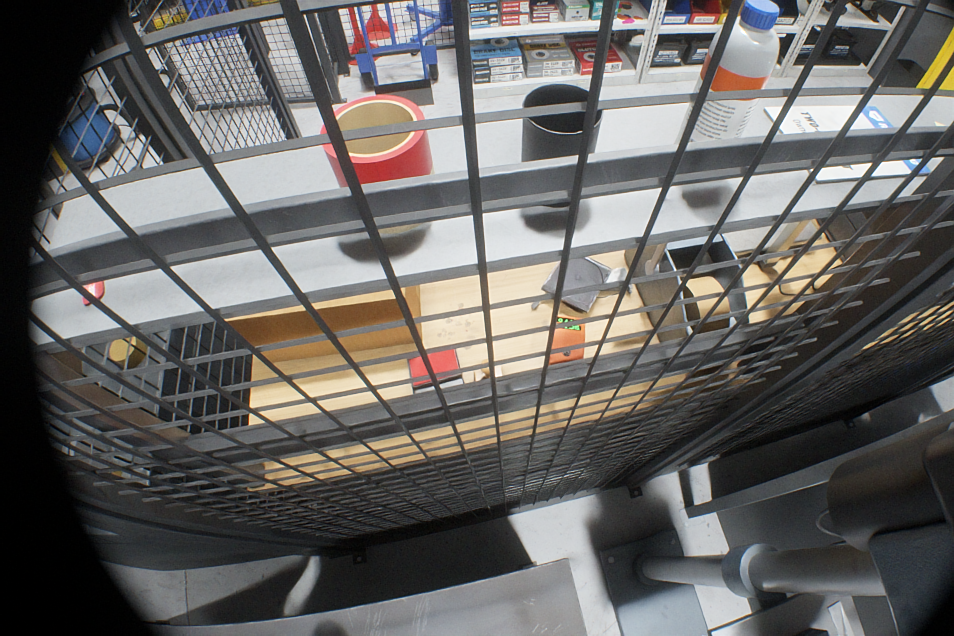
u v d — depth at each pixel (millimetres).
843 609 729
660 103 185
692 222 485
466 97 157
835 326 550
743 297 916
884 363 912
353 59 2937
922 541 376
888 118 627
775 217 289
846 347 575
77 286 179
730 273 947
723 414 864
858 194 528
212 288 411
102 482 435
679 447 1095
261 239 190
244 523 763
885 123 608
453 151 524
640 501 1680
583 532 1614
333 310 826
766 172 382
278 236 199
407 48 2987
